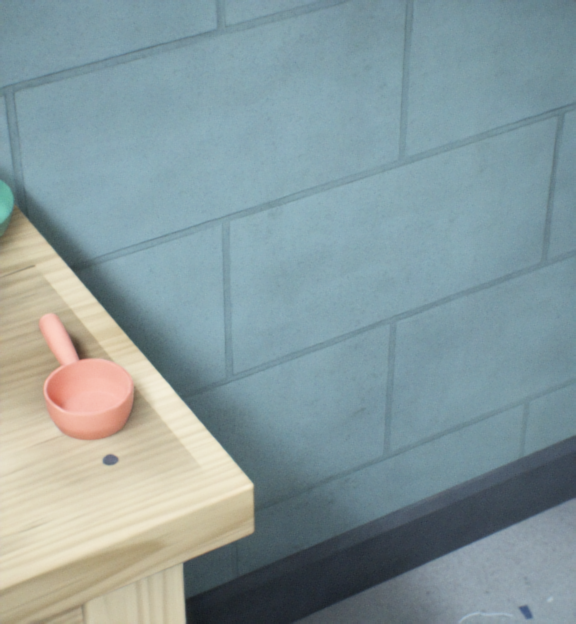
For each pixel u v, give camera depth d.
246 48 1.519
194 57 1.494
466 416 1.984
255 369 1.754
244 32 1.508
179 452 0.970
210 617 1.917
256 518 1.886
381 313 1.808
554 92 1.760
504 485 2.076
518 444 2.069
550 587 2.048
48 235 1.518
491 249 1.844
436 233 1.784
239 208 1.620
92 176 1.508
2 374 1.027
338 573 1.998
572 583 2.053
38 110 1.440
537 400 2.040
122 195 1.537
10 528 0.921
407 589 2.046
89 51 1.434
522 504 2.119
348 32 1.571
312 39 1.553
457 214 1.785
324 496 1.928
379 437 1.921
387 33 1.596
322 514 1.944
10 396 1.011
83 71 1.442
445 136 1.712
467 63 1.672
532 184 1.820
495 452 2.053
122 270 1.586
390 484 1.979
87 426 0.967
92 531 0.919
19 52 1.399
